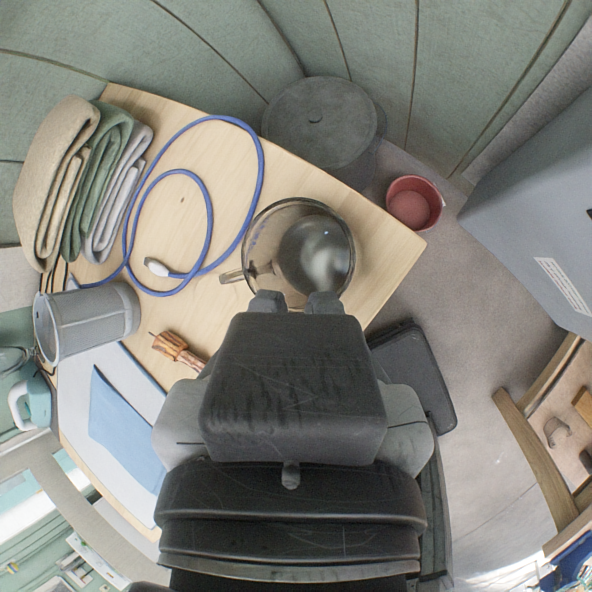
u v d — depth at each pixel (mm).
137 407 369
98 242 320
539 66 165
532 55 156
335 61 584
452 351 1056
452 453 1104
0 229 295
